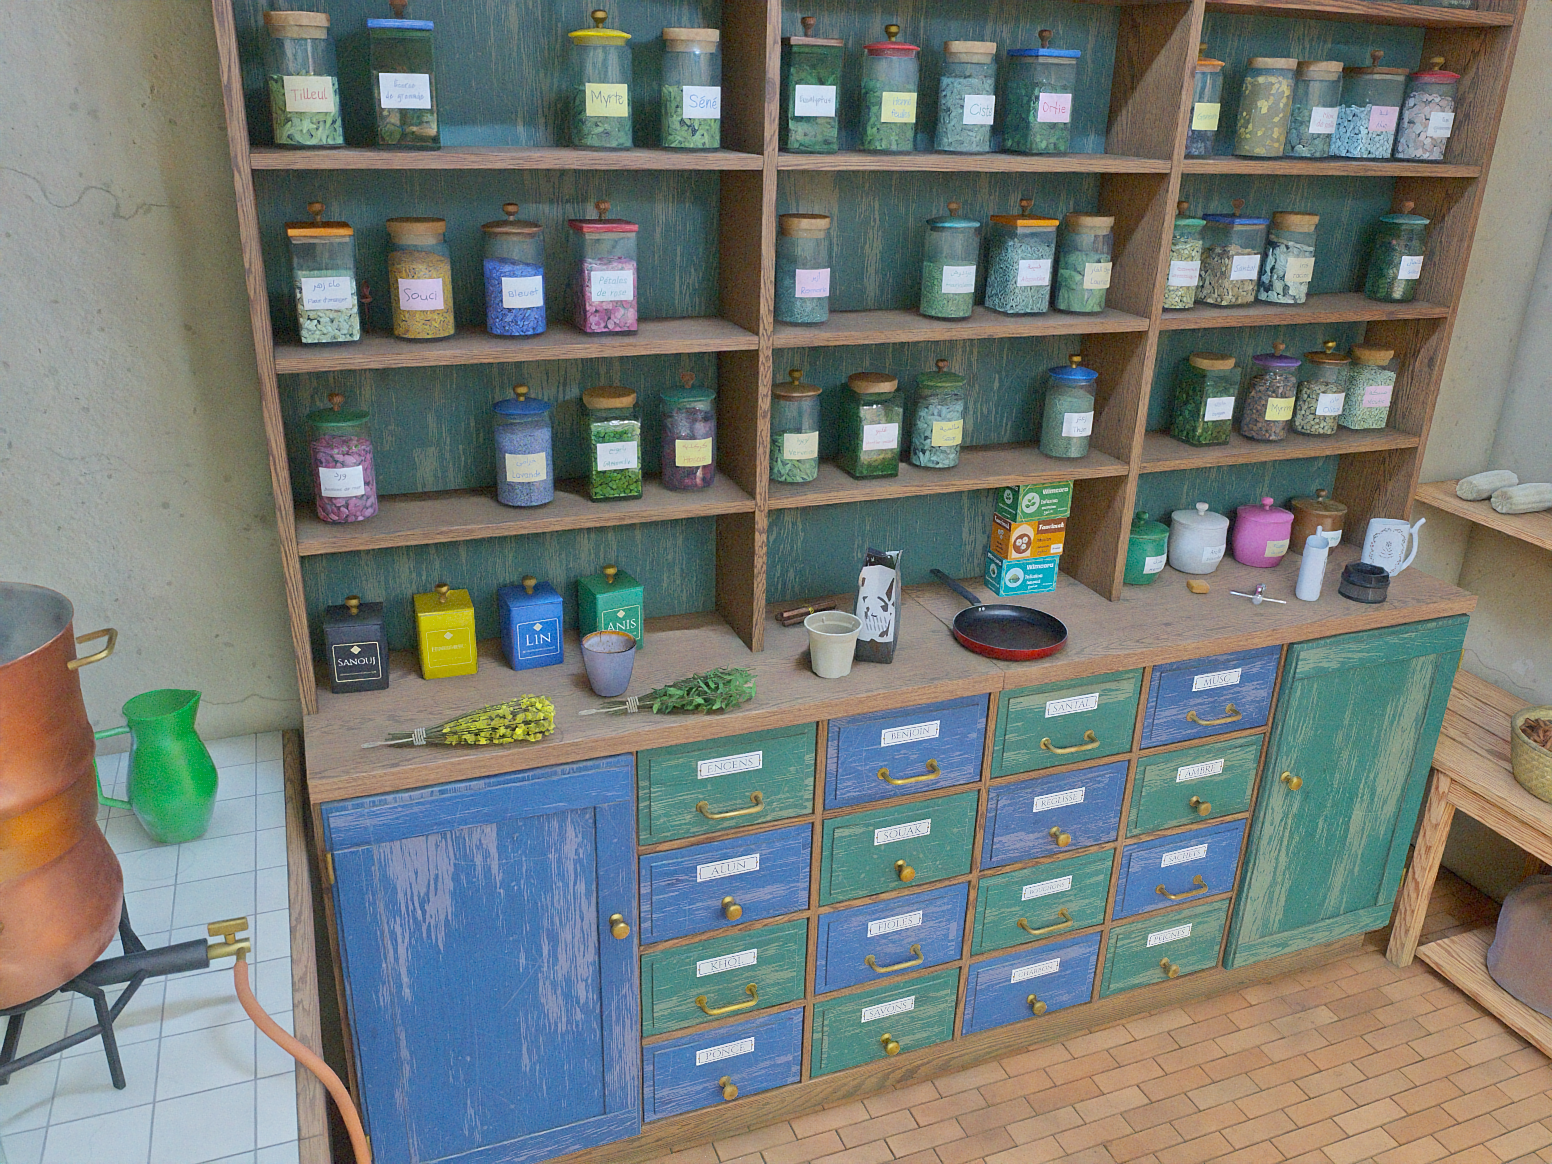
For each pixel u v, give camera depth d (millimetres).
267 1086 1294
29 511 1747
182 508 1823
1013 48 2030
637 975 1953
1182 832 2341
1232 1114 2306
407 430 1895
